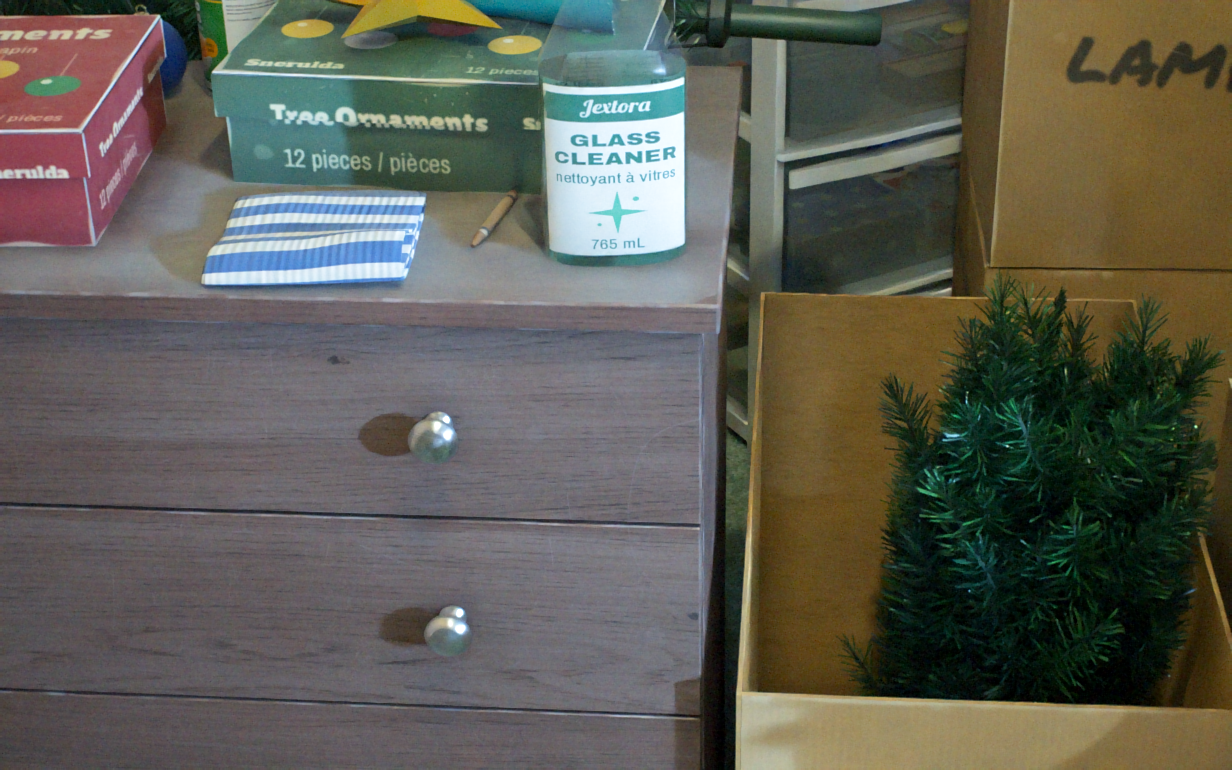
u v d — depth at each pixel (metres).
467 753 1.557
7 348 1.415
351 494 1.450
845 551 2.153
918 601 1.561
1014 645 1.506
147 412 1.431
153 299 1.372
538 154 1.478
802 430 2.085
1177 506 1.496
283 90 1.478
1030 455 1.450
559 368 1.384
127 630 1.527
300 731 1.561
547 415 1.404
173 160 1.567
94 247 1.435
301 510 1.460
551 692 1.521
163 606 1.513
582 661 1.505
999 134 2.068
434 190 1.505
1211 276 2.128
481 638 1.502
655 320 1.347
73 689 1.560
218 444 1.439
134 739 1.579
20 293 1.379
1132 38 2.009
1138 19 1.999
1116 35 2.009
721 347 1.716
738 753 1.489
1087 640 1.494
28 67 1.497
